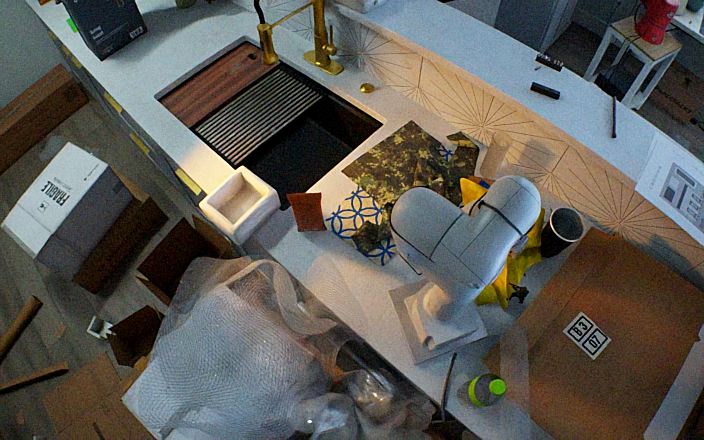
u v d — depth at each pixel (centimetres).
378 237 102.3
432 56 103.8
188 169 117.8
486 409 82.6
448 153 116.8
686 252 83.4
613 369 75.3
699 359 70.1
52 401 164.7
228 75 142.9
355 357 105.9
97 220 180.3
